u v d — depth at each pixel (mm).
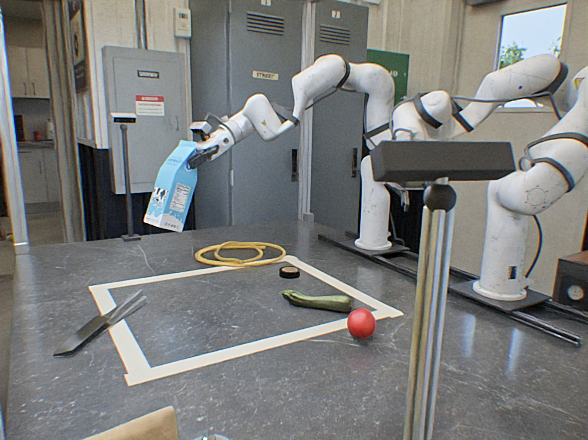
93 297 1130
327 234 1820
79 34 2151
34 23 5739
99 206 2222
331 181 2355
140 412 691
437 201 379
